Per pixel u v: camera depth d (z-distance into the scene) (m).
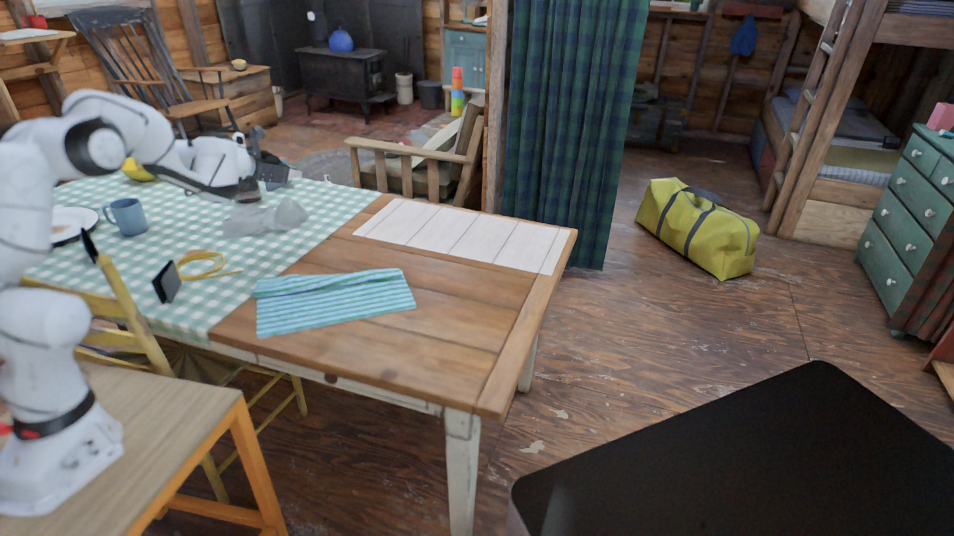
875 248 2.871
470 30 4.797
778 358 2.366
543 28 2.221
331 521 1.608
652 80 5.080
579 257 2.730
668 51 4.907
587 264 2.751
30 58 3.335
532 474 1.352
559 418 2.002
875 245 2.879
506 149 2.529
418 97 5.755
